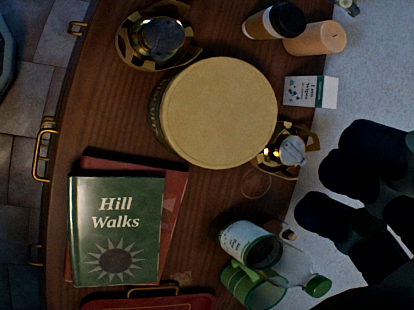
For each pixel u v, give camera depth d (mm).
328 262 545
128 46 382
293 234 525
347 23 595
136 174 457
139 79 461
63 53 1139
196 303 586
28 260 602
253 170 585
